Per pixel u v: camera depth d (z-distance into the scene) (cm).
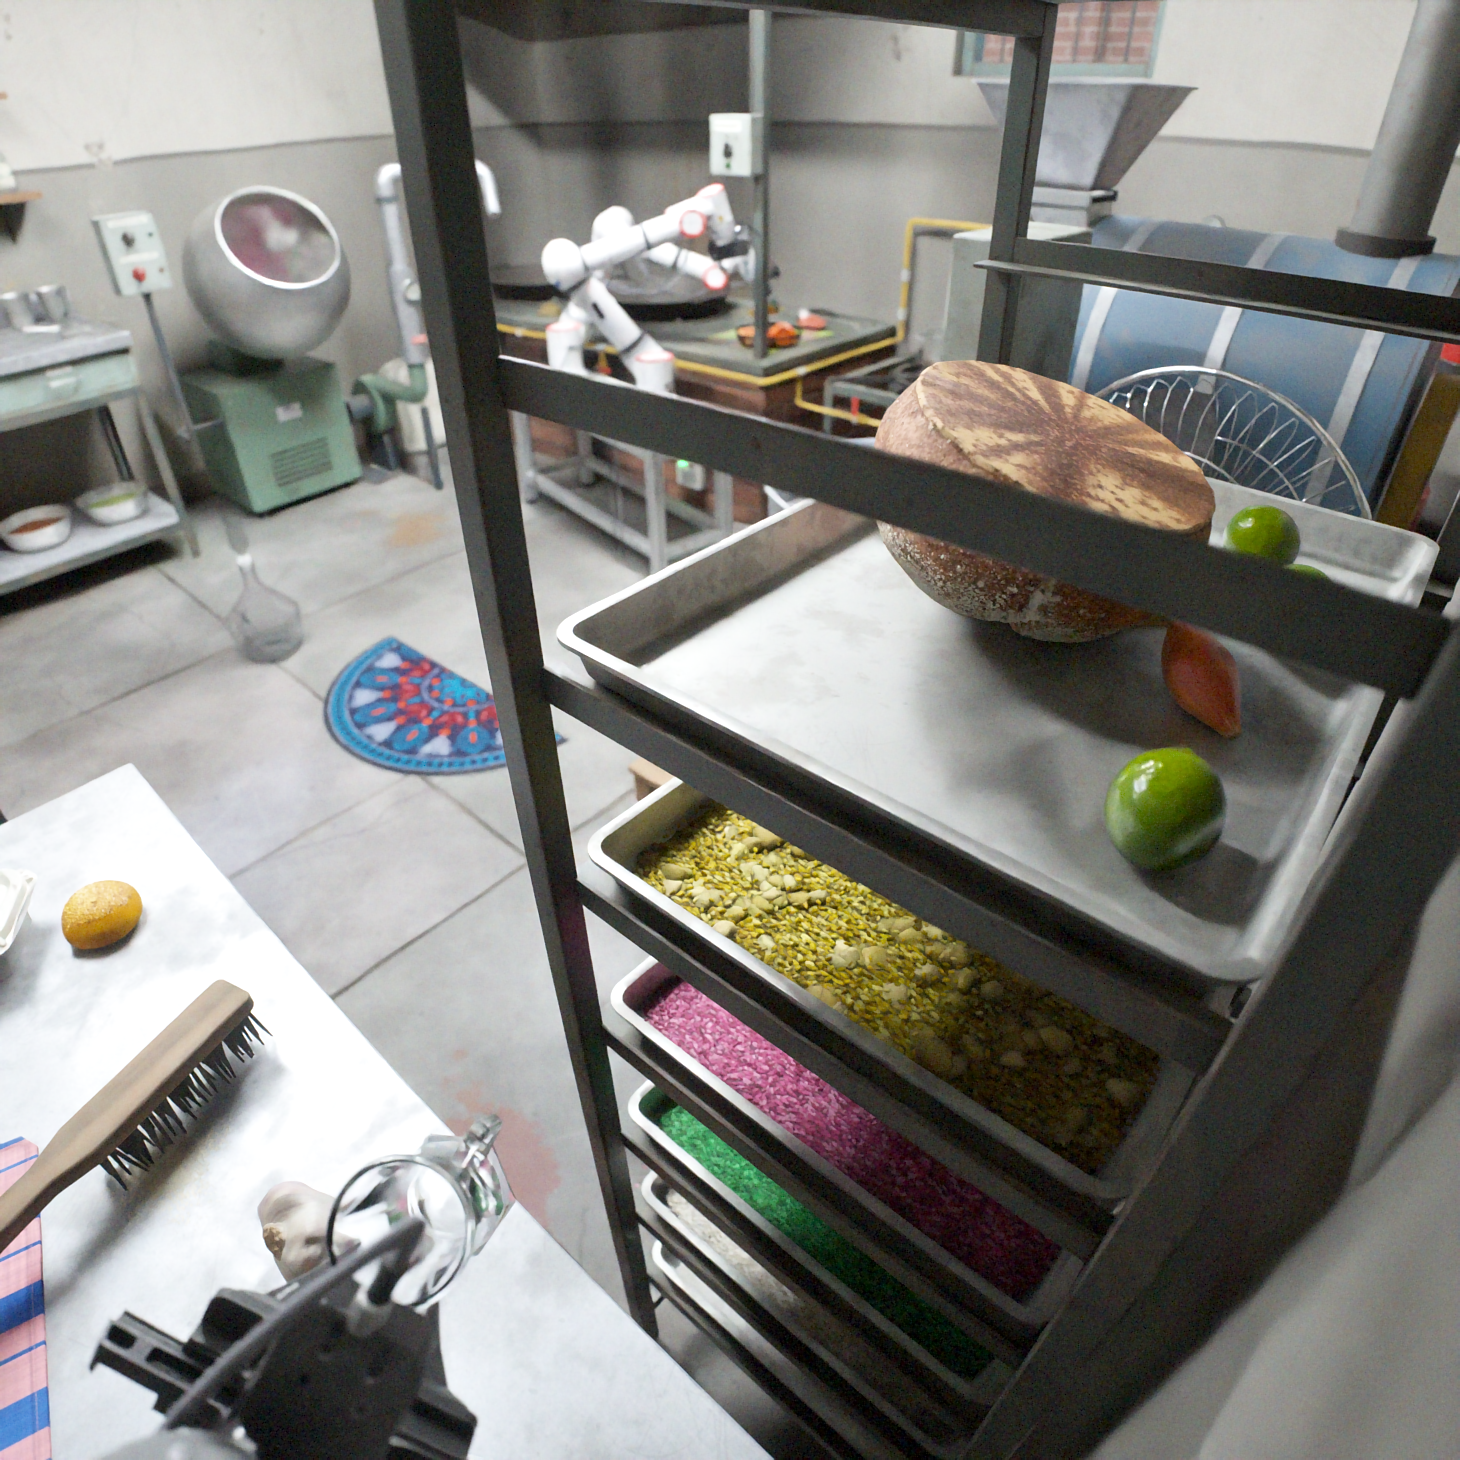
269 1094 66.1
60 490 334.6
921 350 338.8
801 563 67.4
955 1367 68.3
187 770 224.4
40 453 324.3
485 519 45.5
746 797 44.6
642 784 208.1
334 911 185.4
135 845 88.7
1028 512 27.5
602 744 231.4
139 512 318.0
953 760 48.2
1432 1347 16.6
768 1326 86.7
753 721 51.3
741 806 45.2
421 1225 25.3
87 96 290.8
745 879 65.6
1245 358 128.2
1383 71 217.6
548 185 442.5
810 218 354.7
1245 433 131.0
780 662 56.3
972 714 51.6
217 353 344.7
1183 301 133.6
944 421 49.4
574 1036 73.0
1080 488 47.9
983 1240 60.1
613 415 38.4
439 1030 161.6
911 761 48.2
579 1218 133.4
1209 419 86.4
